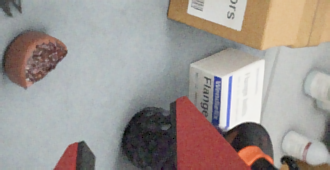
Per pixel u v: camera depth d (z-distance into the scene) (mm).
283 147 2191
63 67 578
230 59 711
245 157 585
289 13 597
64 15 561
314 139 2167
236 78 687
